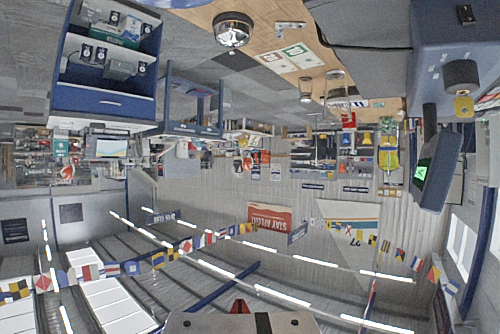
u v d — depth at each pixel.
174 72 2.607
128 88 1.636
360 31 0.224
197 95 2.955
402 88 0.390
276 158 8.726
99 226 12.333
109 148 1.403
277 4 0.310
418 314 5.076
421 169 0.309
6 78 1.883
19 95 2.560
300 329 0.139
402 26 0.194
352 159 6.783
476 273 2.478
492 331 1.546
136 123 1.290
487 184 2.046
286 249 8.538
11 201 8.118
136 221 14.508
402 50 0.210
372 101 0.821
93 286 7.246
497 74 0.153
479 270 2.434
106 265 4.287
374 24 0.204
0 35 1.100
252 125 6.002
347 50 0.276
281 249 8.664
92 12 1.045
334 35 0.242
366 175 6.503
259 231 9.236
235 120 6.015
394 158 3.819
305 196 8.004
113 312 5.959
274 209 8.771
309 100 0.635
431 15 0.138
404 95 0.430
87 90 1.038
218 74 2.738
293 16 0.341
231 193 10.307
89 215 11.819
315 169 7.637
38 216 9.317
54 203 10.094
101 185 12.462
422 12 0.143
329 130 6.941
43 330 4.377
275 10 0.327
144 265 9.532
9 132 4.296
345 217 6.948
